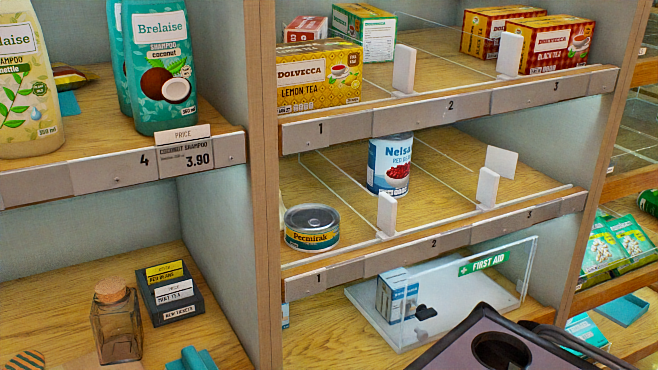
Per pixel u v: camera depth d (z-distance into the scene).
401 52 0.765
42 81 0.585
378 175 0.996
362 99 0.797
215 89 0.740
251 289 0.780
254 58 0.623
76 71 0.797
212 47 0.715
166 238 1.133
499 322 0.705
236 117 0.687
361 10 0.978
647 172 1.100
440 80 0.883
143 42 0.612
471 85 0.833
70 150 0.628
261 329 0.793
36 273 1.038
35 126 0.596
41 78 0.583
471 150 1.206
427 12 1.202
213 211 0.879
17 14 0.549
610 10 0.921
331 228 0.850
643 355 1.450
